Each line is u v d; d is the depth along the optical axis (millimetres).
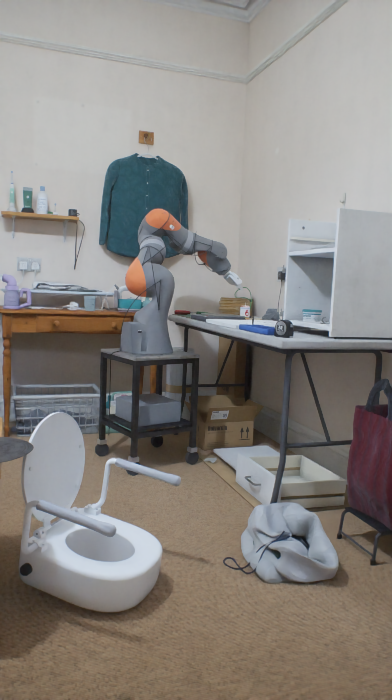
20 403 3550
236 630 1476
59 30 3389
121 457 2906
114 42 3502
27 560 1545
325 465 2814
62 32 3396
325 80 2867
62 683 1255
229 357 3730
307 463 2617
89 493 2392
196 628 1478
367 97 2531
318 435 2905
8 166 3384
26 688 1235
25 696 1211
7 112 3347
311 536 1907
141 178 3570
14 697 1207
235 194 3883
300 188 3109
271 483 2268
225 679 1290
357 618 1554
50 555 1530
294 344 2013
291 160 3208
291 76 3212
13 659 1328
